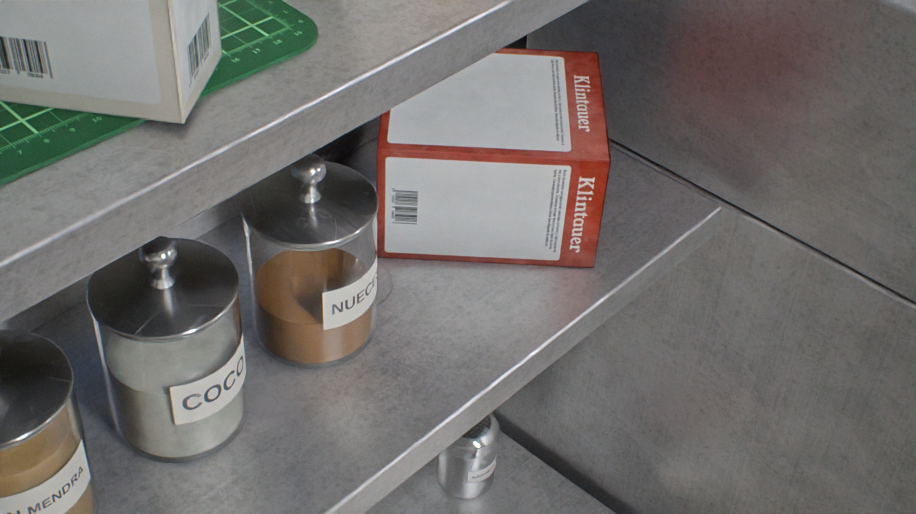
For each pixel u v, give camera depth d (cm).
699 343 119.0
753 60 99.4
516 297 94.5
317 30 62.3
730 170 106.3
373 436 83.5
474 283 95.5
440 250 96.5
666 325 121.0
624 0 105.6
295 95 58.4
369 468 81.4
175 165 53.9
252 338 89.8
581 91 97.3
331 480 80.5
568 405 138.2
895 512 111.7
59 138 54.5
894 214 97.0
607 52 109.7
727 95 102.8
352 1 65.2
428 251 96.6
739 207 107.7
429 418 85.0
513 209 93.6
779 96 99.3
